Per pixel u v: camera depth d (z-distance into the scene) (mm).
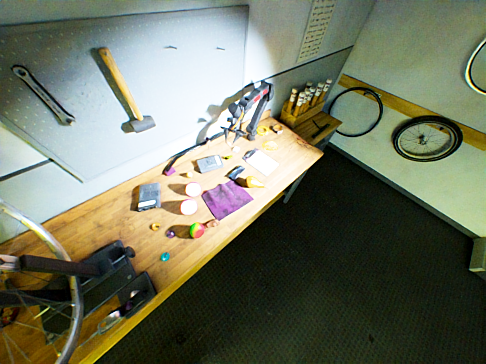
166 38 636
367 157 2306
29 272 714
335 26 1350
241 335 1293
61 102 555
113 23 518
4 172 581
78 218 862
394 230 1895
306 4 1006
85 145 682
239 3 746
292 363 1224
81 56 519
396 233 1875
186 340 1256
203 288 1453
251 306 1403
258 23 872
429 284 1594
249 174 1107
